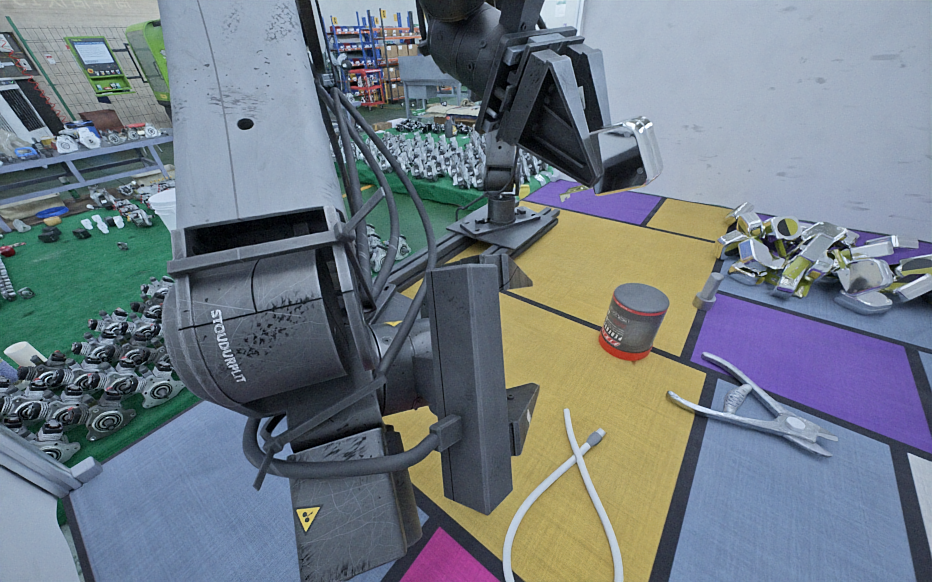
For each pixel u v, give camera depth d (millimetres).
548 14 10039
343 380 176
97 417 1238
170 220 2389
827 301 602
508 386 487
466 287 159
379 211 3305
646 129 247
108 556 342
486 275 168
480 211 875
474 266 160
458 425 166
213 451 428
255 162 132
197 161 129
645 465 389
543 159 289
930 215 728
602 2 881
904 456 384
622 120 255
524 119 275
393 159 277
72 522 369
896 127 696
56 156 3397
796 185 829
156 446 437
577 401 462
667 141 947
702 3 776
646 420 434
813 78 729
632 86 933
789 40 727
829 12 676
